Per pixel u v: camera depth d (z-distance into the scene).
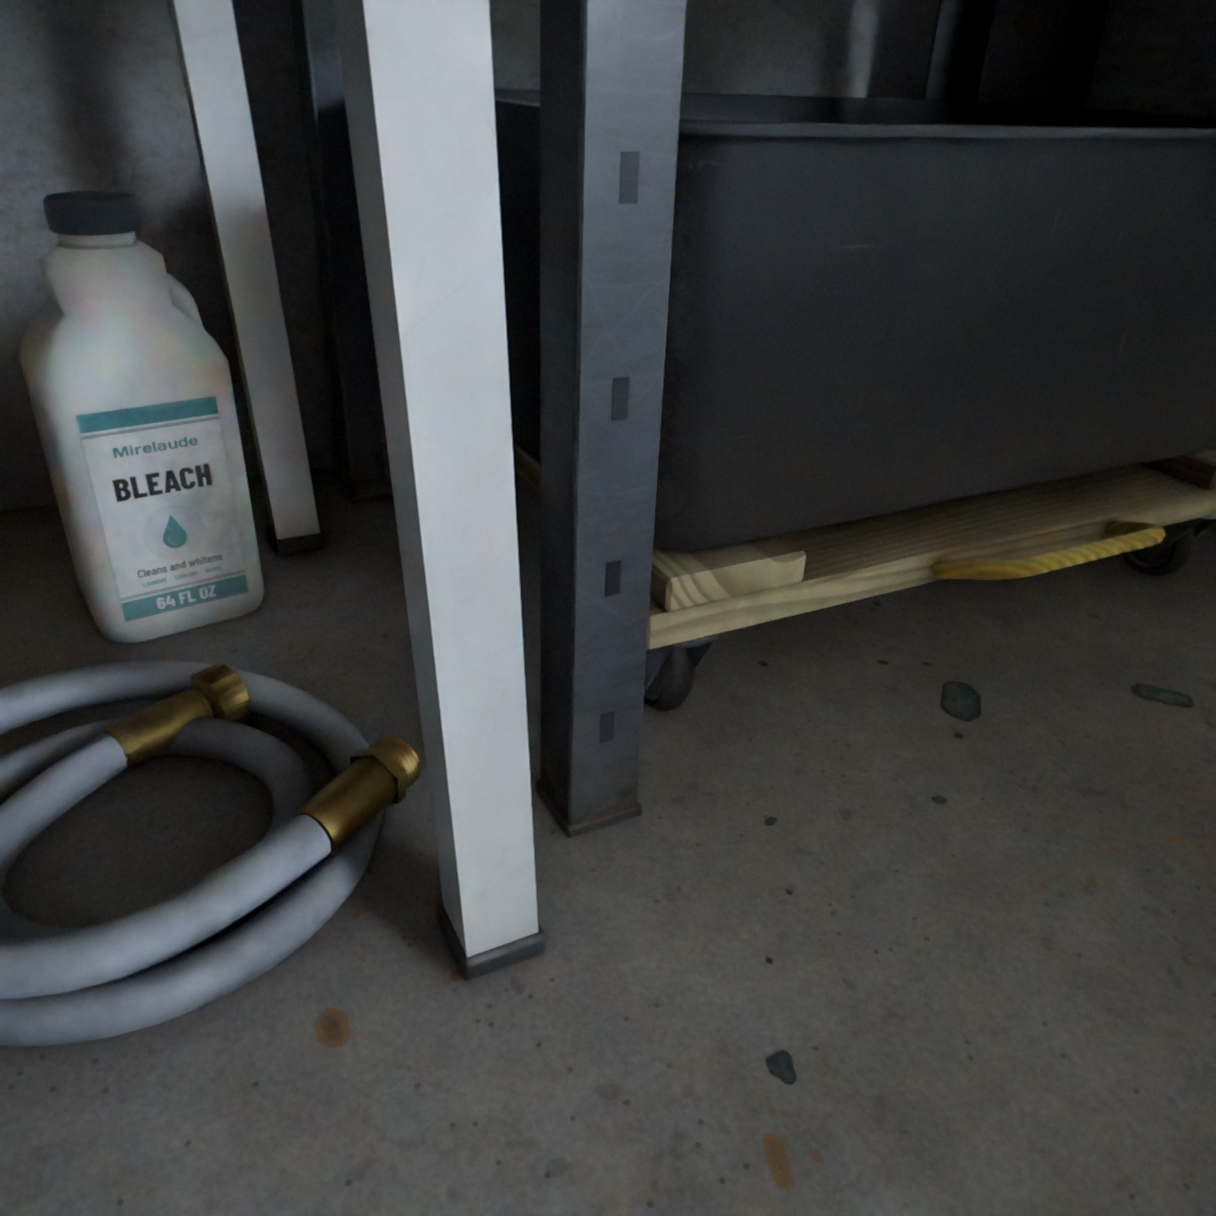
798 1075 0.351
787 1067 0.354
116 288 0.512
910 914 0.421
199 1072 0.344
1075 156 0.447
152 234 0.710
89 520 0.541
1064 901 0.430
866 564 0.508
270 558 0.694
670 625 0.458
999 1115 0.340
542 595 0.426
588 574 0.391
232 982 0.364
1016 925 0.417
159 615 0.583
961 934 0.412
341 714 0.501
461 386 0.270
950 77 0.894
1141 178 0.473
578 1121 0.333
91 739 0.478
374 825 0.435
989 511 0.576
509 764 0.342
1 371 0.706
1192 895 0.436
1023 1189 0.318
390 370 0.274
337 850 0.405
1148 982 0.393
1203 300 0.543
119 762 0.466
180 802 0.467
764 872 0.440
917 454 0.502
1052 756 0.523
